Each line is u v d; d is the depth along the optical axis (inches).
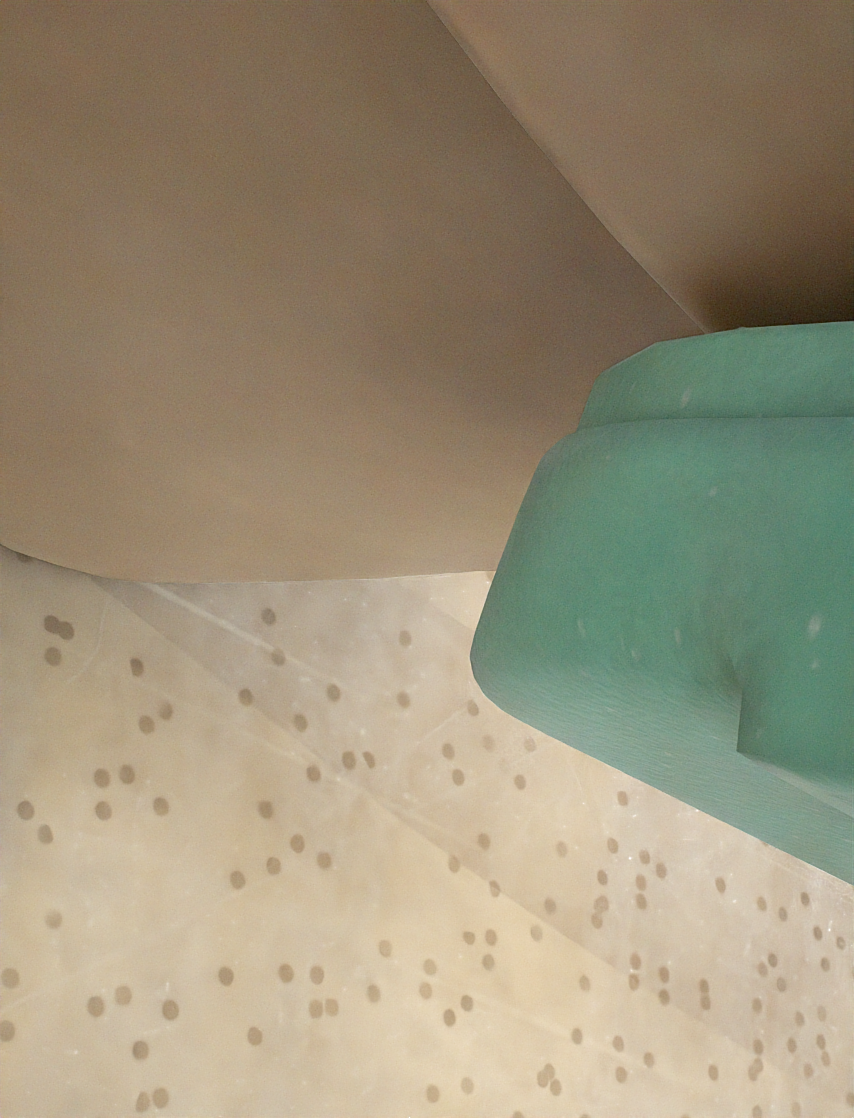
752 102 2.27
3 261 3.88
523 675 2.44
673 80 2.29
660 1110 6.57
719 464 2.16
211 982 5.50
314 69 2.97
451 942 6.15
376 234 3.19
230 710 5.81
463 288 3.19
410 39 2.79
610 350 3.17
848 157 2.28
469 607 6.61
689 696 2.21
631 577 2.21
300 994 5.70
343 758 6.05
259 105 3.11
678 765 2.59
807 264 2.42
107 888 5.35
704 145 2.34
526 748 6.61
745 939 7.11
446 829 6.26
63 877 5.27
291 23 2.93
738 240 2.43
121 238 3.60
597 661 2.28
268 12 2.95
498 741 6.53
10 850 5.18
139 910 5.40
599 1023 6.49
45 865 5.24
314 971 5.75
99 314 3.82
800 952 7.30
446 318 3.29
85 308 3.83
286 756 5.90
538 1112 6.20
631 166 2.41
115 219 3.57
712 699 2.18
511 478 3.78
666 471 2.22
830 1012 7.33
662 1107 6.58
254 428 3.92
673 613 2.15
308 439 3.88
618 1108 6.44
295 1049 5.63
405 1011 5.94
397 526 4.23
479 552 4.40
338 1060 5.72
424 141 2.94
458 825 6.30
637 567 2.21
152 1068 5.29
